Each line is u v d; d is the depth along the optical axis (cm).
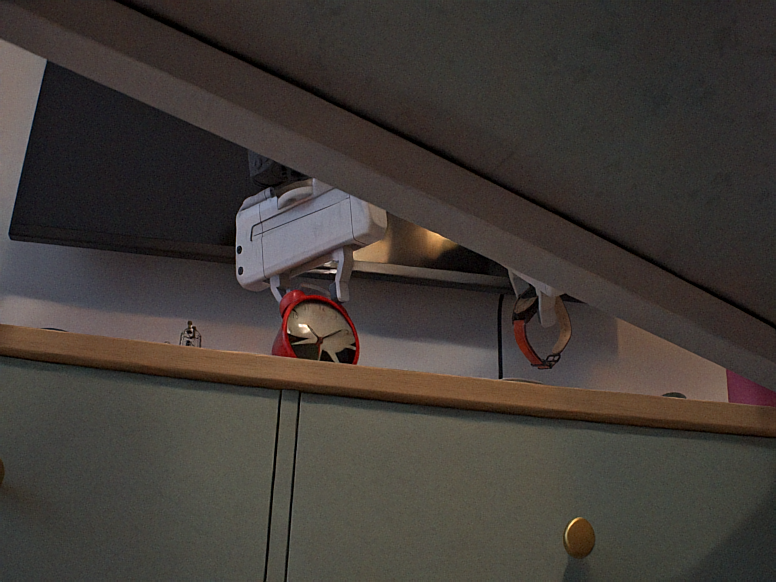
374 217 117.2
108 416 104.2
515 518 104.2
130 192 159.0
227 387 106.7
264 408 106.2
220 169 162.0
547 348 164.0
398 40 74.6
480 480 105.4
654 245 92.3
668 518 105.6
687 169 83.8
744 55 73.3
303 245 121.1
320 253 120.1
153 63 72.2
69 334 106.1
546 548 103.3
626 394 109.5
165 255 156.7
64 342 105.7
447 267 159.1
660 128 80.2
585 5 70.8
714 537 105.2
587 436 108.3
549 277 89.8
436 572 101.3
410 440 106.4
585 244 89.9
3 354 105.6
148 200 158.7
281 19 73.5
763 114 77.9
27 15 68.2
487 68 76.3
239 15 73.4
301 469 104.1
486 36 73.8
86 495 100.7
